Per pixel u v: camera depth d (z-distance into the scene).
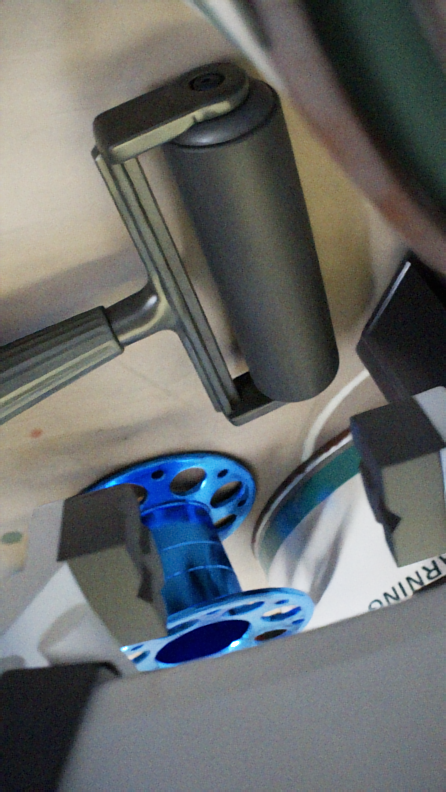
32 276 0.188
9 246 0.178
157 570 0.109
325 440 0.309
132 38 0.147
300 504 0.313
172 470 0.275
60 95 0.151
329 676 0.055
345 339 0.261
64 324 0.190
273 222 0.167
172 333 0.226
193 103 0.144
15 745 0.054
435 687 0.051
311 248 0.185
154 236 0.170
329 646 0.058
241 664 0.059
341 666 0.055
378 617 0.060
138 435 0.258
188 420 0.262
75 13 0.136
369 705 0.051
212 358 0.215
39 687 0.061
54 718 0.056
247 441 0.287
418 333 0.226
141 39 0.148
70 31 0.139
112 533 0.095
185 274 0.186
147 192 0.162
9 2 0.128
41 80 0.146
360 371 0.280
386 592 0.275
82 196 0.175
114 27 0.143
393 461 0.092
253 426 0.281
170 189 0.184
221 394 0.226
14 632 0.083
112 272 0.198
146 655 0.259
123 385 0.235
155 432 0.261
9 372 0.185
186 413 0.259
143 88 0.158
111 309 0.190
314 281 0.192
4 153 0.157
